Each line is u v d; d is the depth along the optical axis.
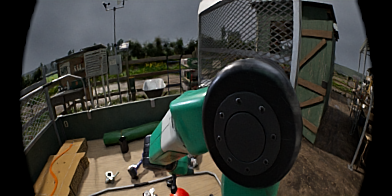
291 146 0.069
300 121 0.065
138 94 4.373
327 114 2.708
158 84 3.411
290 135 0.069
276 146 0.076
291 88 0.067
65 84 1.938
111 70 2.223
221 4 0.861
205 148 0.143
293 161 0.070
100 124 1.141
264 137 0.081
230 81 0.093
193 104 0.141
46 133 0.595
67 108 2.288
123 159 0.973
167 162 0.267
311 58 1.705
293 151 0.069
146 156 0.294
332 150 1.426
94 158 0.901
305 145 1.778
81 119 1.016
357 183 0.595
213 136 0.115
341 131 1.796
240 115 0.091
